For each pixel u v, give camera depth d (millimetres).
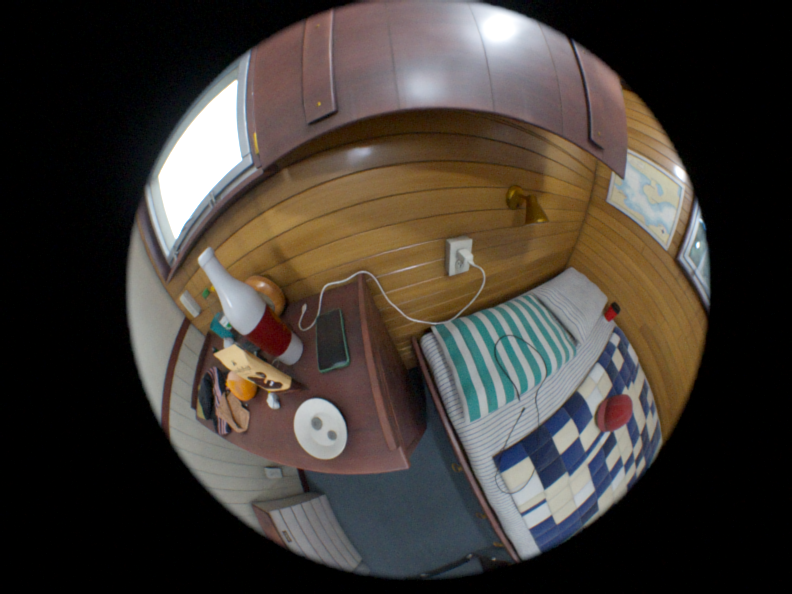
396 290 507
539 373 374
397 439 158
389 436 150
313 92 56
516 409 375
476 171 319
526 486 131
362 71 52
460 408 426
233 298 130
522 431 310
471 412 357
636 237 245
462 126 230
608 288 530
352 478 441
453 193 349
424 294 562
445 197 352
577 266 770
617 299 461
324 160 211
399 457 143
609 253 479
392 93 84
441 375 526
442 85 74
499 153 290
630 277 343
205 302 216
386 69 54
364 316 302
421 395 893
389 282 477
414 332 712
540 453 209
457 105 94
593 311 456
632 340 313
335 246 347
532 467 181
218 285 107
